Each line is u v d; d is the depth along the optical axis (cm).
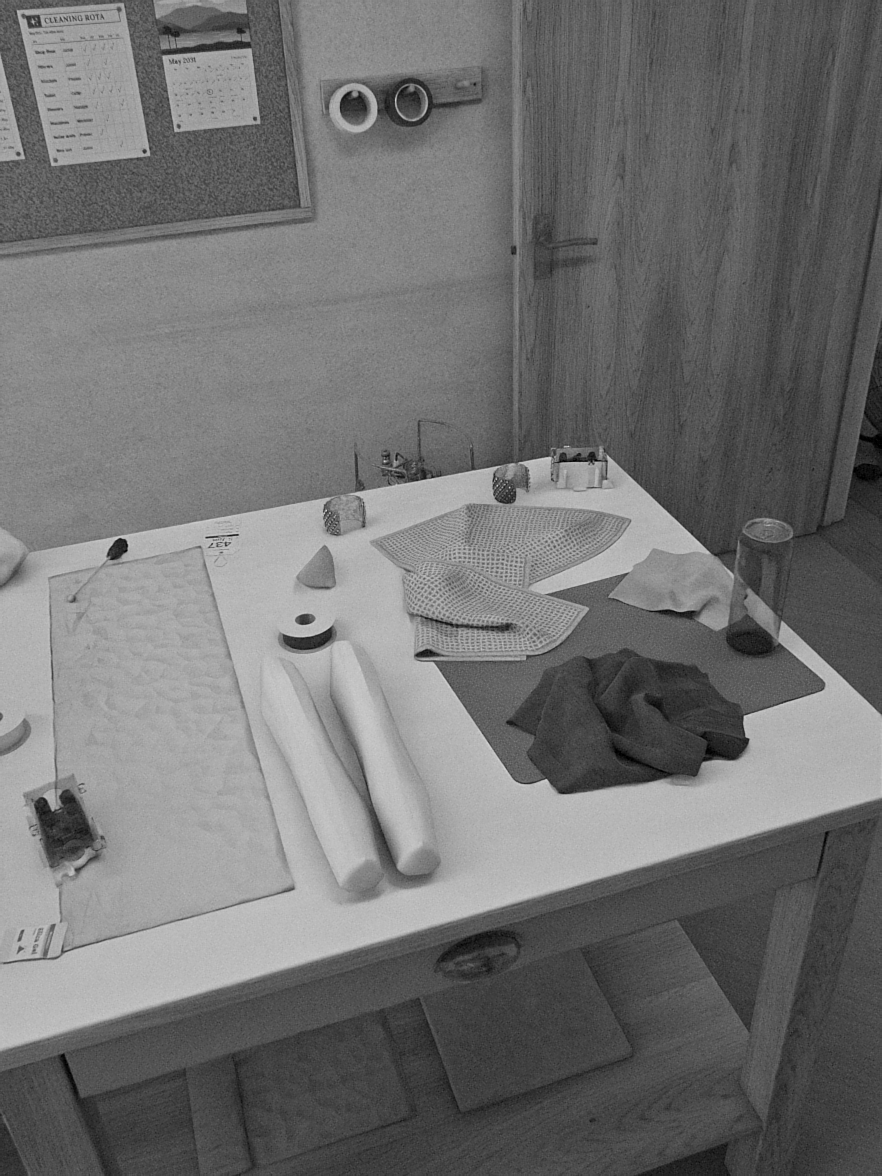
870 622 296.8
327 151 249.6
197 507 285.5
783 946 140.1
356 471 278.3
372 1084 164.0
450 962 113.4
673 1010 172.9
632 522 168.6
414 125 244.4
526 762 123.4
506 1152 154.7
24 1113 106.6
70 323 251.6
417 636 142.7
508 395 297.0
